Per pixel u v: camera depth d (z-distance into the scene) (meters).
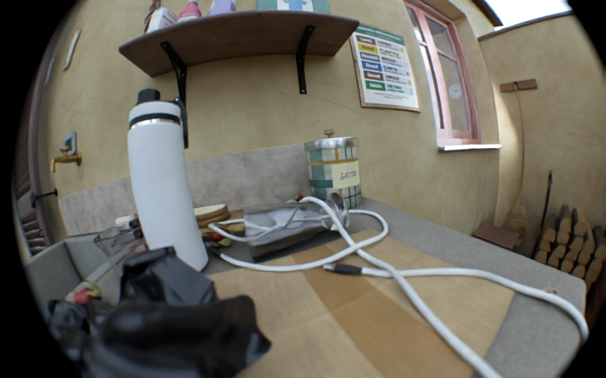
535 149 0.655
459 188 0.784
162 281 0.087
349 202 0.365
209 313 0.062
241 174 0.434
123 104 0.288
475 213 0.911
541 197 0.642
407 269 0.149
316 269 0.174
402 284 0.121
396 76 0.552
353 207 0.372
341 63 0.491
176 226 0.151
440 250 0.169
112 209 0.302
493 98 0.894
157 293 0.088
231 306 0.080
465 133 1.097
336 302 0.124
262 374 0.062
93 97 0.221
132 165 0.121
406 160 0.623
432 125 0.652
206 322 0.058
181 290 0.092
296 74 0.456
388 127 0.578
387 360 0.066
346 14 0.462
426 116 0.634
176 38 0.220
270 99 0.446
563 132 0.392
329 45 0.409
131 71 0.273
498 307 0.067
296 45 0.393
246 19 0.247
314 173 0.368
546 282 0.055
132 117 0.115
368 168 0.573
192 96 0.373
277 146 0.455
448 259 0.150
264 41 0.347
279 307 0.122
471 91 1.026
